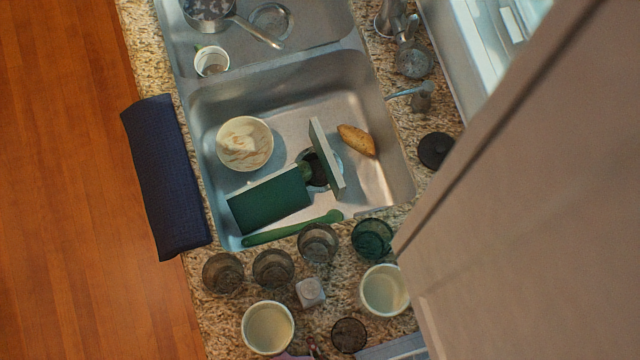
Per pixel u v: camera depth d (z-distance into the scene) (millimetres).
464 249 611
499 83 437
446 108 1484
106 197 2369
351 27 1626
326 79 1676
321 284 1377
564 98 362
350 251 1396
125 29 1534
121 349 2229
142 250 2319
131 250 2319
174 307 2267
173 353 2226
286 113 1726
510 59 1250
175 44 1774
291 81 1630
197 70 1656
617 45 303
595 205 375
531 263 487
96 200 2366
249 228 1626
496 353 629
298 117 1724
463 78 1415
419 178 1440
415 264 821
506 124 445
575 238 410
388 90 1494
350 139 1661
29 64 2506
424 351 1235
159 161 1428
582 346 443
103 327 2248
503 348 604
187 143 1458
